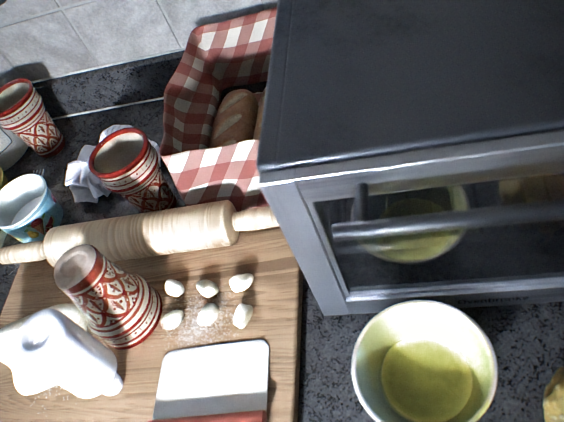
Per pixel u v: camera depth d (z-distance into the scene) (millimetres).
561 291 481
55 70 901
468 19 429
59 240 663
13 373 600
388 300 519
